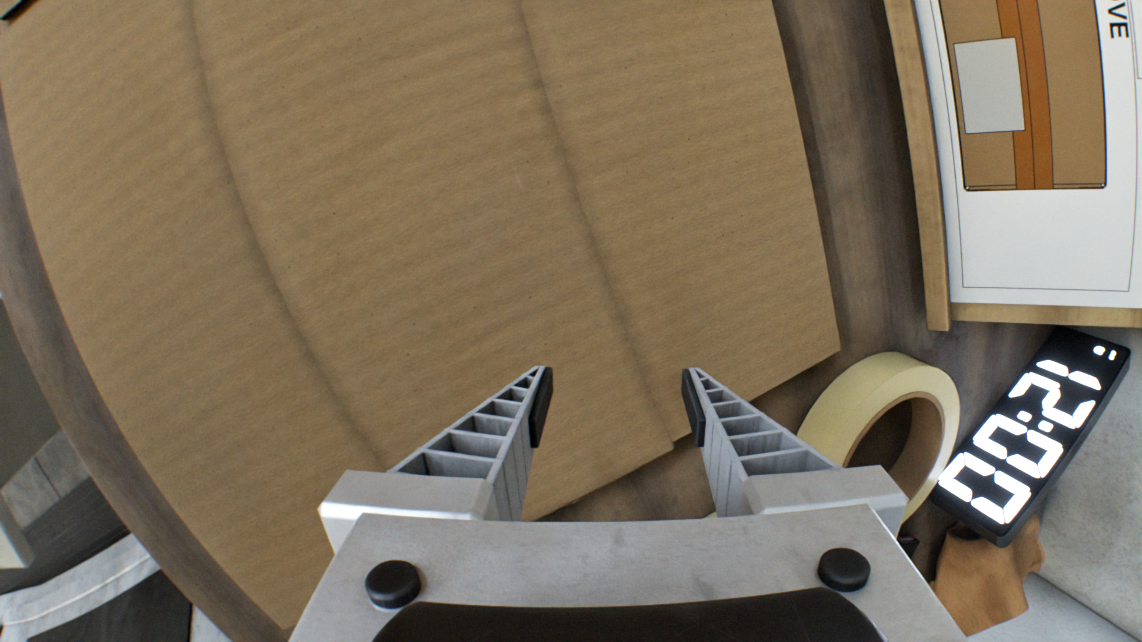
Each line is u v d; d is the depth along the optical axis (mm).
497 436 91
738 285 193
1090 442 418
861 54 199
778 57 173
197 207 90
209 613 113
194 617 440
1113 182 179
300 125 103
